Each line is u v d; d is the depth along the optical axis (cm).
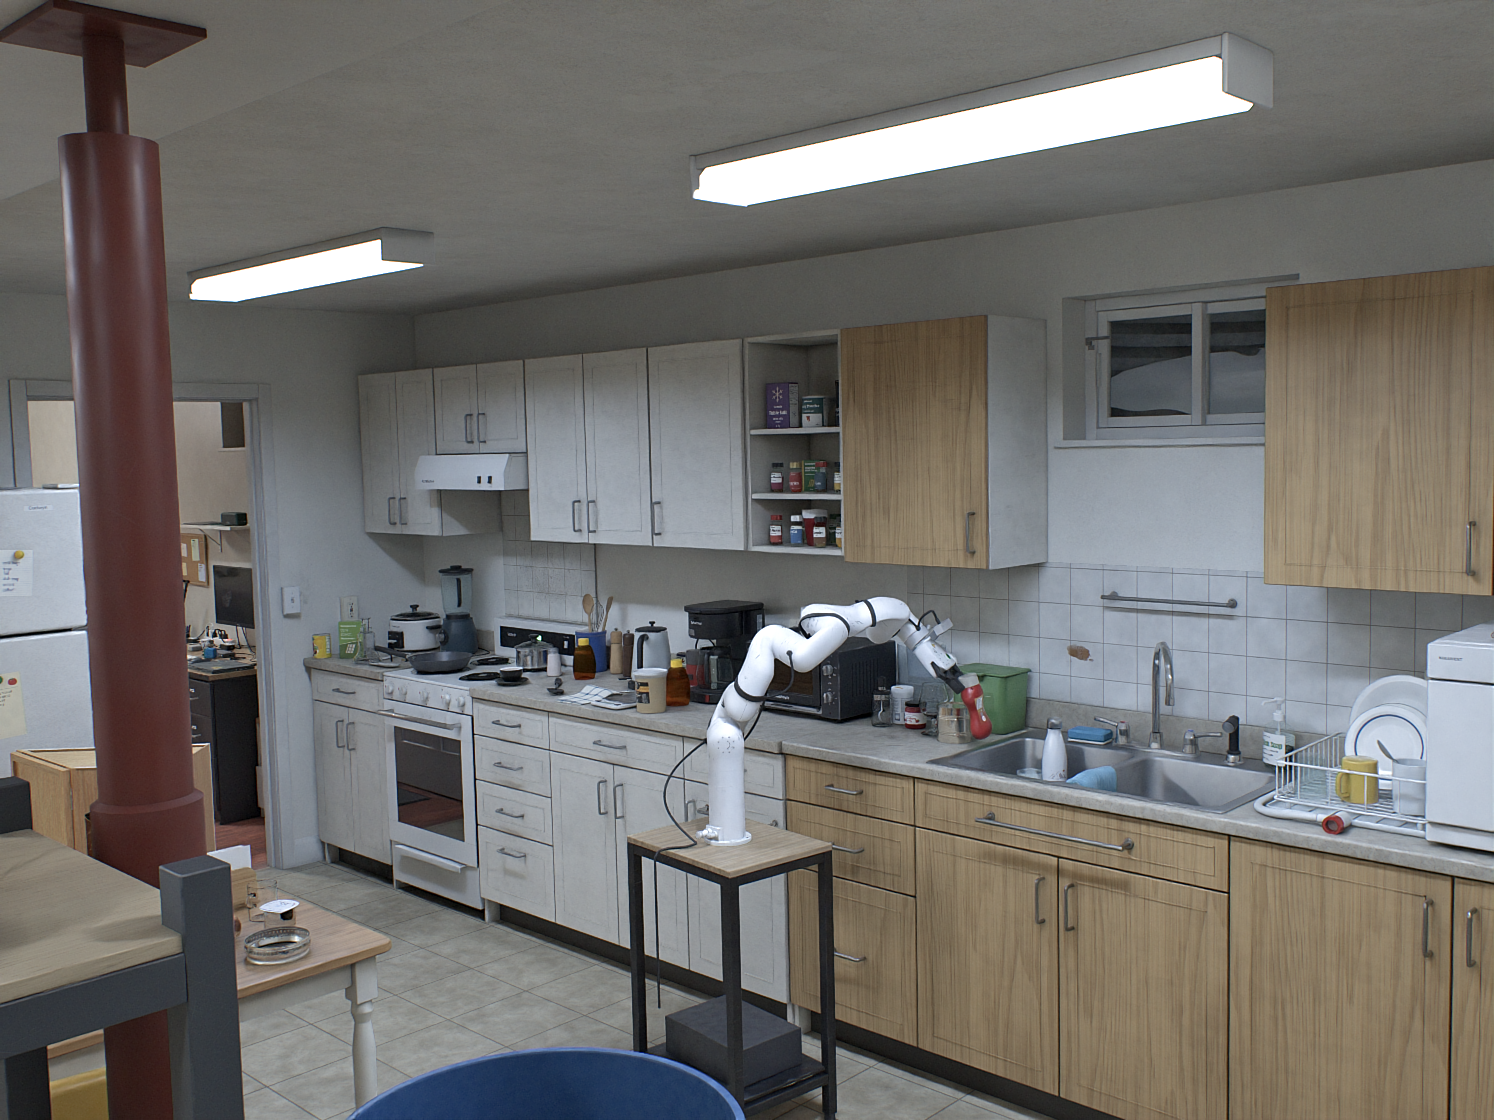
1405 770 305.7
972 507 396.6
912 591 453.8
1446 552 310.1
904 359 409.3
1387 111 276.1
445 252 440.5
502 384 544.0
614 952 487.1
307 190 332.1
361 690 577.1
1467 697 285.3
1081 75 237.2
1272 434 335.2
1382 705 335.9
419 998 458.0
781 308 485.1
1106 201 374.0
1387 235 344.9
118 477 112.9
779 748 413.4
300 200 344.9
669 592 535.6
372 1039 303.0
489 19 203.8
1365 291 317.9
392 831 567.3
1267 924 314.9
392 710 559.1
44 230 380.7
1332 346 323.9
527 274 500.5
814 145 279.9
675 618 534.3
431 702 541.6
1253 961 317.9
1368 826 307.8
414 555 646.7
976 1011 372.9
